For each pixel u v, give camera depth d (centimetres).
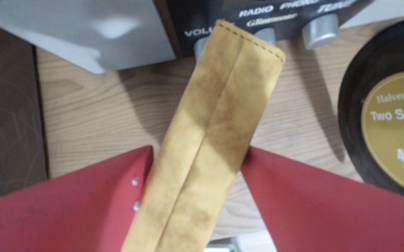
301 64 25.7
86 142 25.7
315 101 25.6
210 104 8.1
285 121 25.6
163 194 7.9
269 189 6.4
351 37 25.7
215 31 8.4
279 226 5.7
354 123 22.6
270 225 6.3
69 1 11.5
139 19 14.3
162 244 7.9
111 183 5.4
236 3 14.5
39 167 22.4
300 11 17.5
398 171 18.8
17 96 20.9
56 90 25.8
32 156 21.7
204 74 8.2
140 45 18.2
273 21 18.4
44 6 11.6
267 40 19.4
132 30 15.5
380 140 19.9
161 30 16.3
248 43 8.2
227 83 8.2
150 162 9.8
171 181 7.9
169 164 8.0
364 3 18.4
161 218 7.9
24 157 20.8
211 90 8.2
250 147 9.8
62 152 25.7
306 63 25.7
